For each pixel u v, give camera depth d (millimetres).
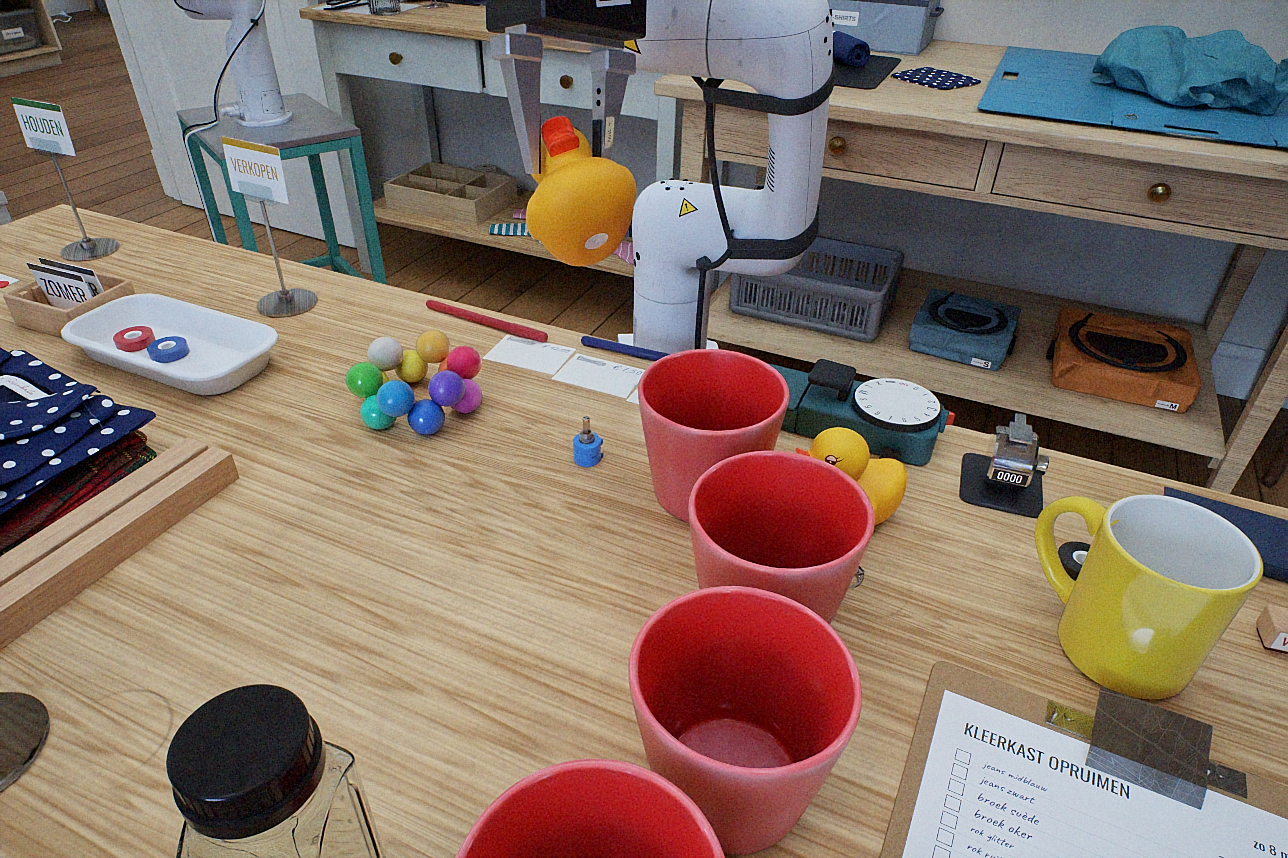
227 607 544
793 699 444
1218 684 506
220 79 1837
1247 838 425
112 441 627
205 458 630
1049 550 540
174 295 894
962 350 1865
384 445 686
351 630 530
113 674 500
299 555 583
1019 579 574
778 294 1986
